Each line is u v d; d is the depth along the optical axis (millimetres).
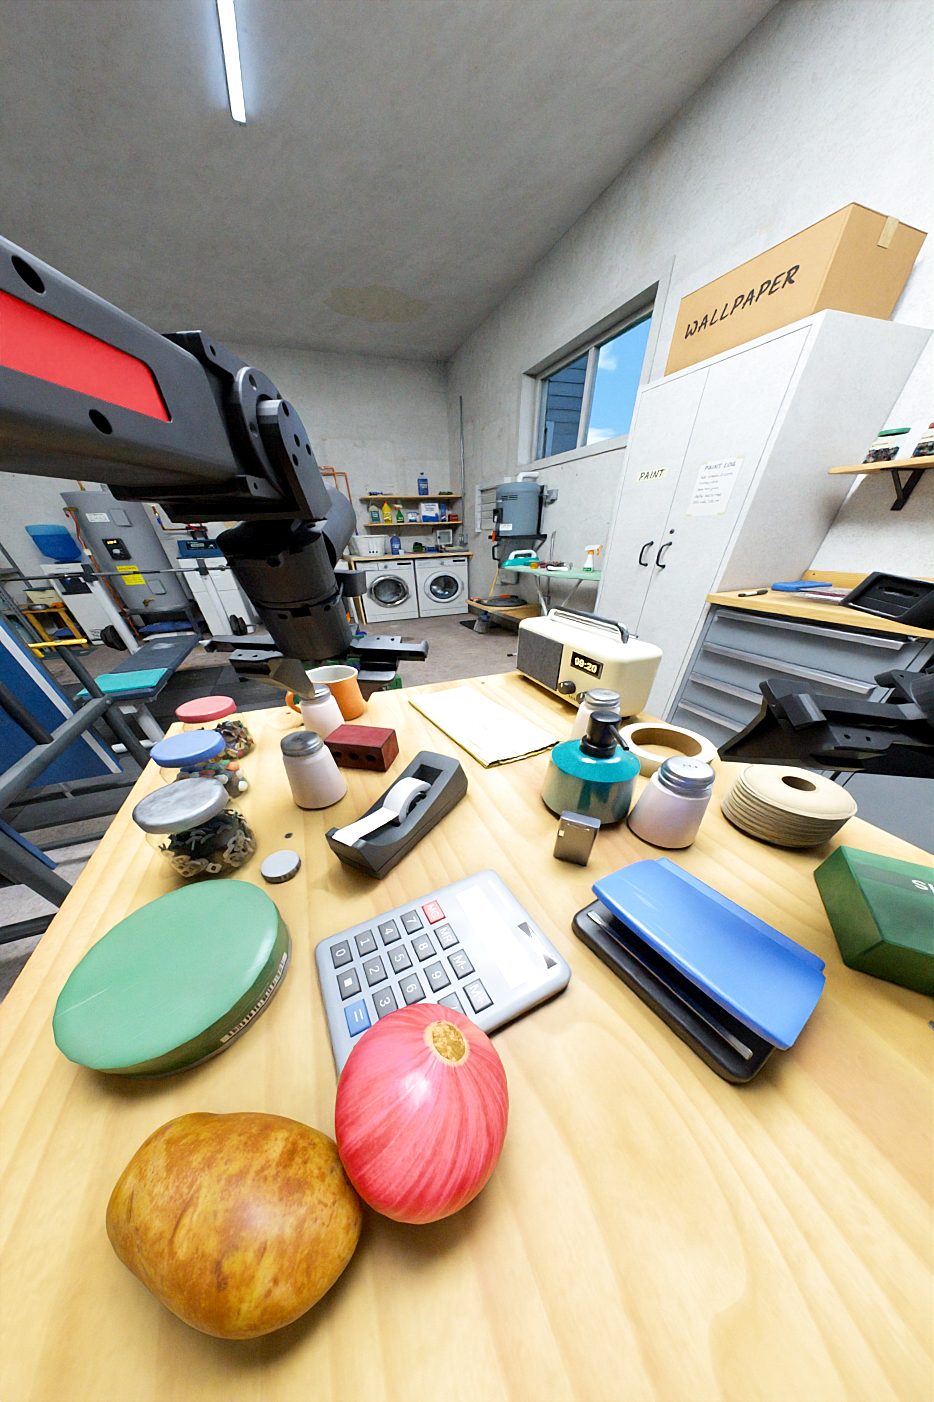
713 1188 169
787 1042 170
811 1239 156
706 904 250
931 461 1015
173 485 153
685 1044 216
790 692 195
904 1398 128
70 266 2215
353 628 310
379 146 1583
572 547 2696
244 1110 197
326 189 1773
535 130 1540
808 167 1212
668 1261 153
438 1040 169
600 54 1298
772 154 1277
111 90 1356
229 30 1184
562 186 1798
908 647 965
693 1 1173
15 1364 138
